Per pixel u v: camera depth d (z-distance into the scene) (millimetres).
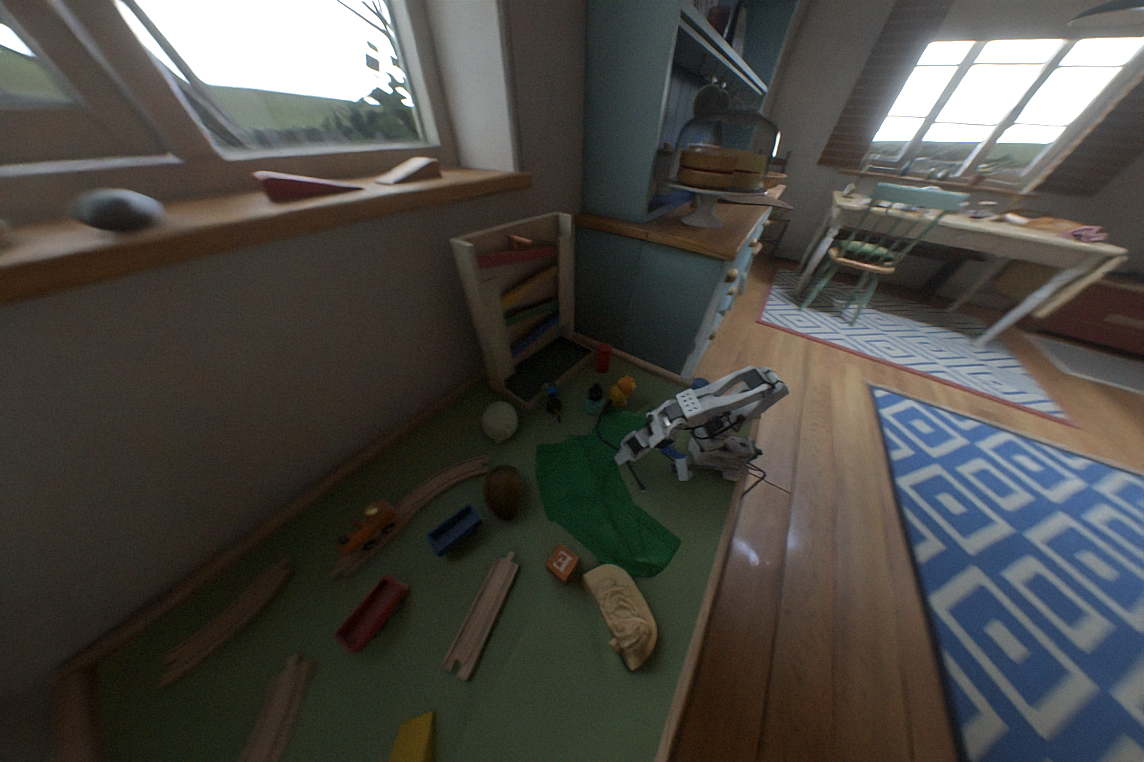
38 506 260
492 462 561
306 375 420
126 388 280
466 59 495
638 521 482
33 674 297
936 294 2613
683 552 450
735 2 1035
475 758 290
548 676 340
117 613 340
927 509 1047
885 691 690
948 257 2330
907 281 2685
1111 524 1005
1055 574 881
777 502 1070
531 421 640
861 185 2506
